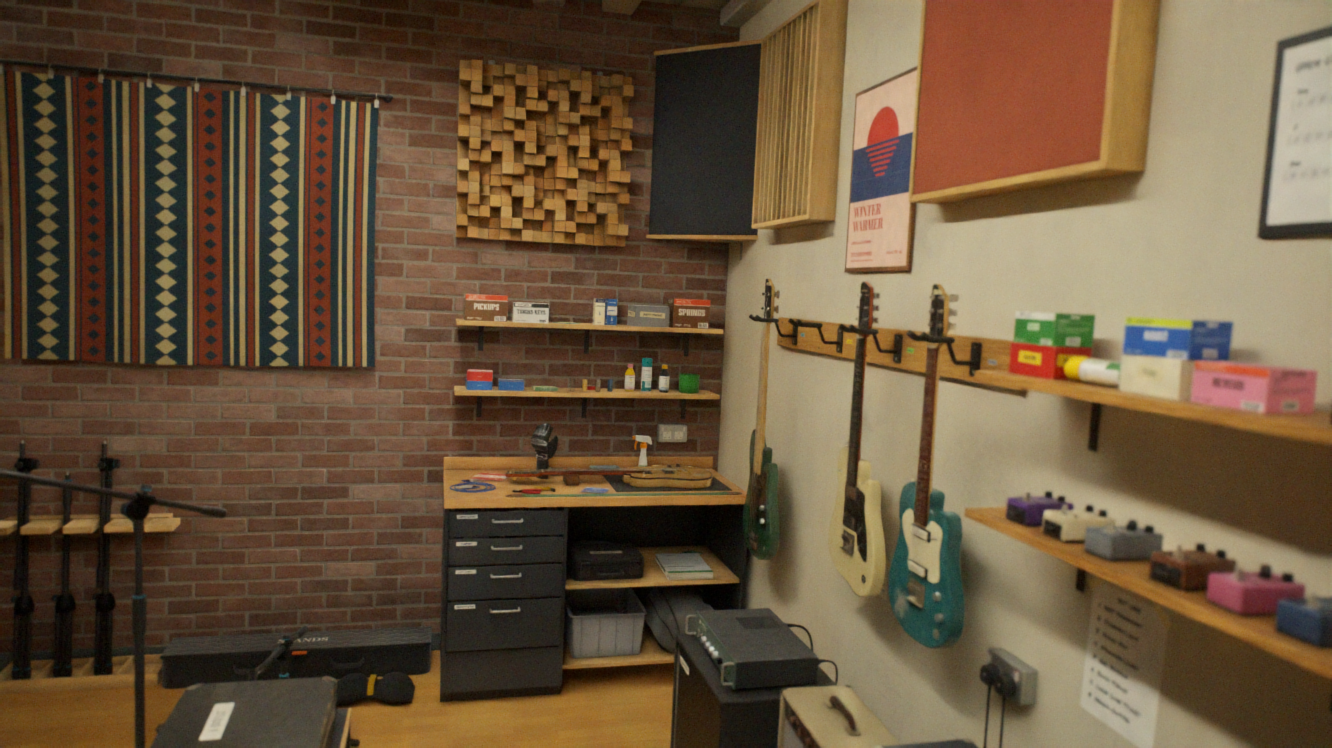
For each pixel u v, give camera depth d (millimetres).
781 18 3899
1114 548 1682
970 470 2447
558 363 4392
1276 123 1555
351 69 4038
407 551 4304
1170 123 1799
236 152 3926
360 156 4044
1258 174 1603
